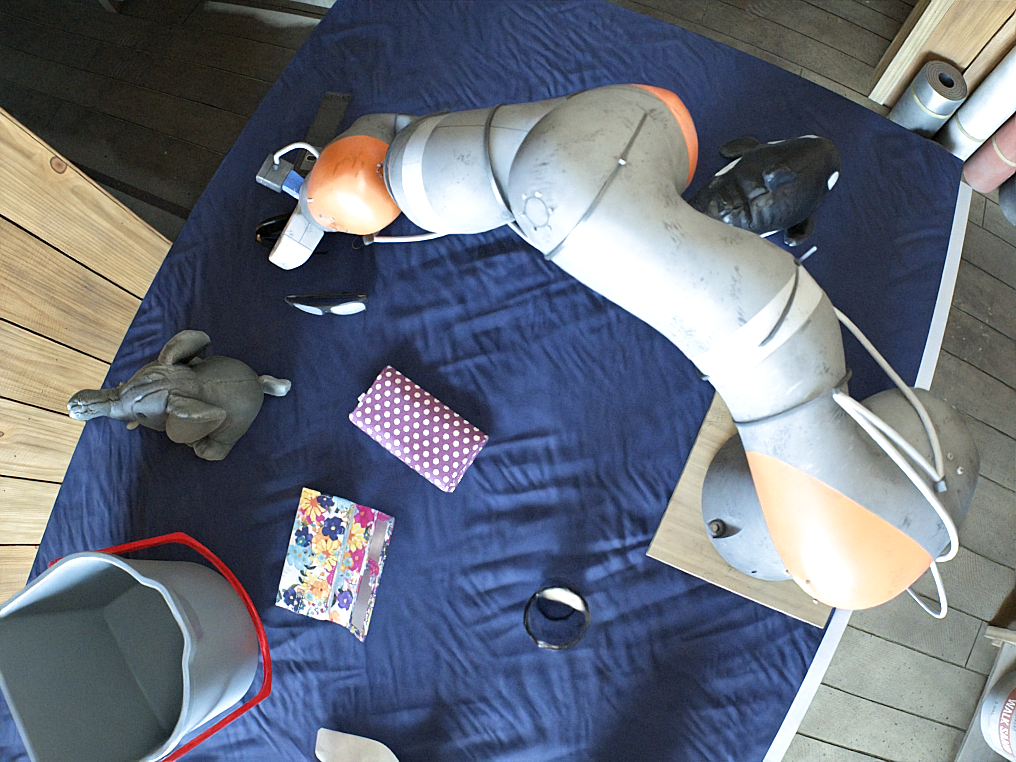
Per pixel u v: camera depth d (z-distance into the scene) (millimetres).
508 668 933
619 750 899
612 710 913
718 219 988
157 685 935
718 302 530
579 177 499
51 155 1059
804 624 925
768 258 535
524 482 990
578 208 504
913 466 525
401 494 994
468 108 1128
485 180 645
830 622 926
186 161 2144
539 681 927
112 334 1476
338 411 1024
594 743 903
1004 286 1918
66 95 2275
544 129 518
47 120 2254
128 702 883
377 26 1182
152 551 988
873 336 1012
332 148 786
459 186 645
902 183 1067
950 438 535
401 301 1057
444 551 973
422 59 1157
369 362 1038
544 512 980
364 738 913
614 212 502
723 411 986
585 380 1018
